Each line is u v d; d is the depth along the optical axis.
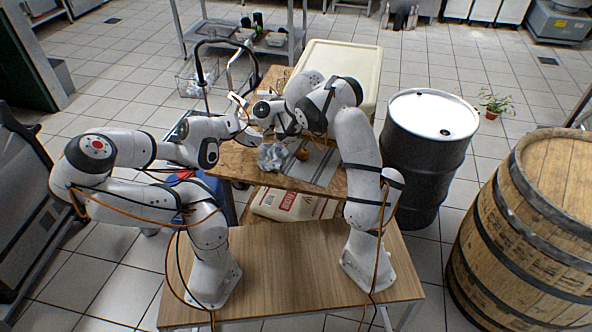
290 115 1.172
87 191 0.796
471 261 1.539
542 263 1.233
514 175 1.285
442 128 1.700
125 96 3.169
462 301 1.707
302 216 1.800
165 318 1.114
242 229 1.376
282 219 1.829
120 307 1.744
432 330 1.689
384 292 1.193
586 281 1.178
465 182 2.437
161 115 2.961
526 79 3.538
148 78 3.413
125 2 4.991
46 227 1.811
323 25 4.477
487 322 1.611
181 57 3.753
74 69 3.524
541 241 1.202
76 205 0.790
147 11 4.740
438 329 1.693
